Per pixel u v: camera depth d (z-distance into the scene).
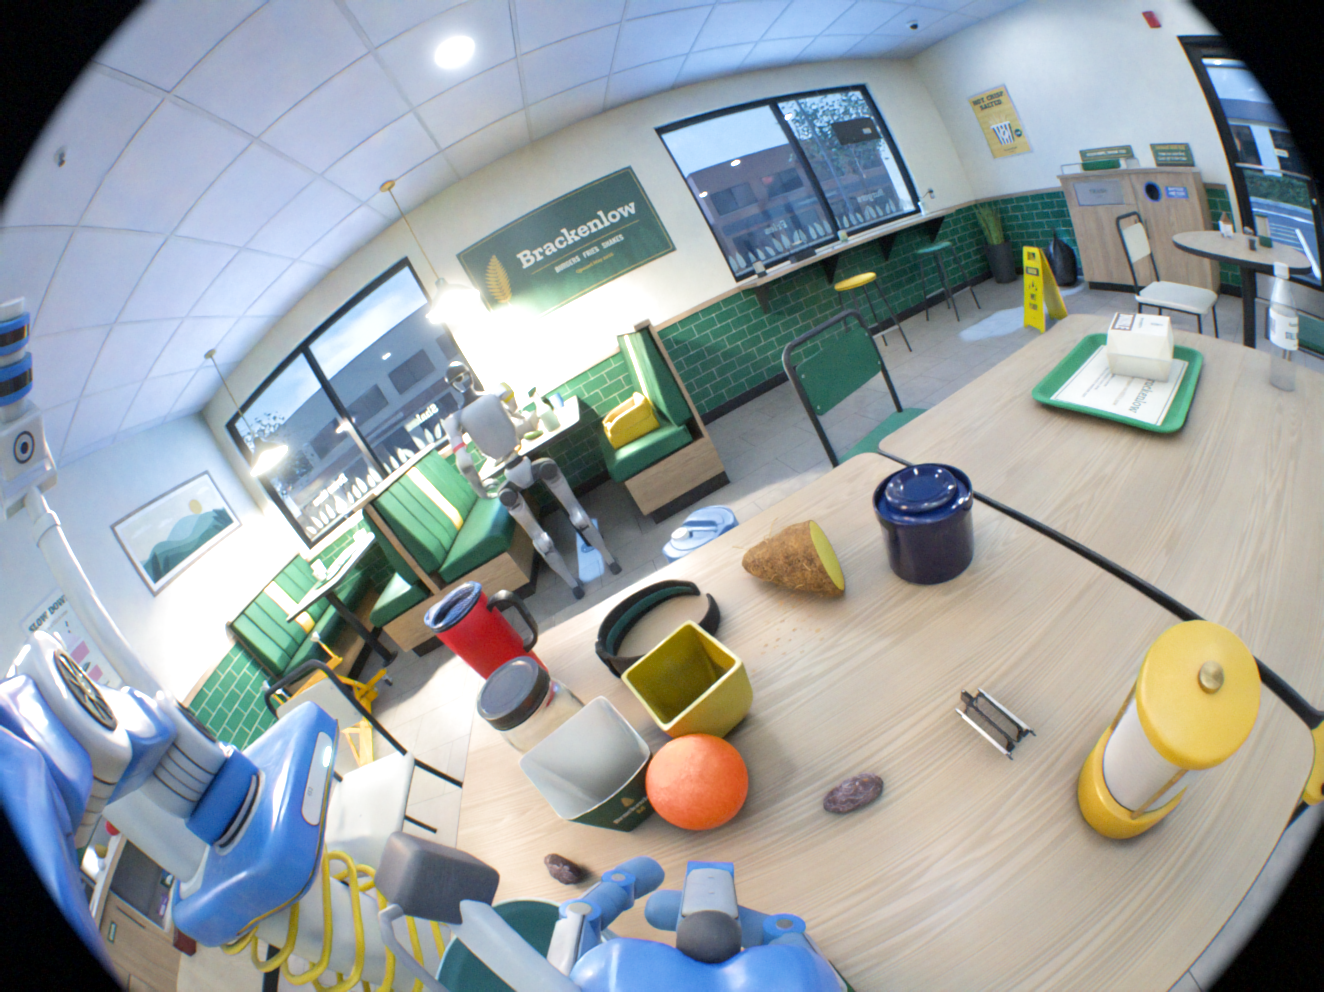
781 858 0.248
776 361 3.459
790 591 0.495
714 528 1.408
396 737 1.822
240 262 1.399
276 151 0.919
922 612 0.373
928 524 0.351
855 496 0.582
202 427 2.360
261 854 0.190
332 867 0.657
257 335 2.278
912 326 3.313
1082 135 1.515
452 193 2.422
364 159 1.460
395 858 0.062
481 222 2.570
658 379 2.151
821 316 3.385
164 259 0.829
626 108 2.417
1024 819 0.175
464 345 2.894
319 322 2.508
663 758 0.282
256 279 1.675
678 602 0.580
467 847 0.355
